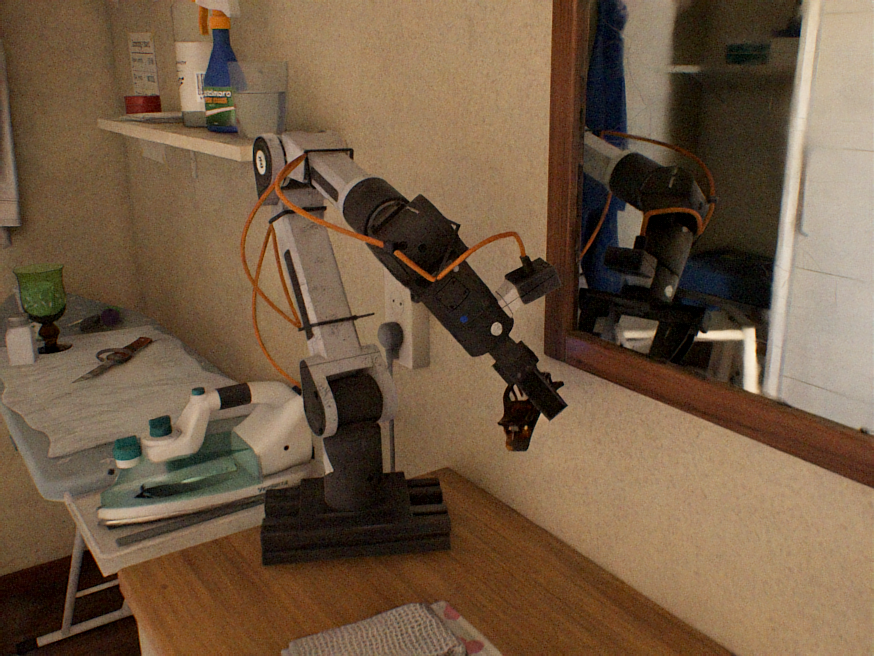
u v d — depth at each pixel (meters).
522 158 0.973
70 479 1.251
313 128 1.399
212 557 1.004
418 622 0.842
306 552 0.986
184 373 1.659
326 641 0.820
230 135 1.403
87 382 1.622
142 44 2.078
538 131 0.943
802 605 0.761
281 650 0.845
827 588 0.736
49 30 2.220
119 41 2.244
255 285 0.972
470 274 0.827
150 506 1.151
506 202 1.011
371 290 1.328
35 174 2.280
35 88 2.233
